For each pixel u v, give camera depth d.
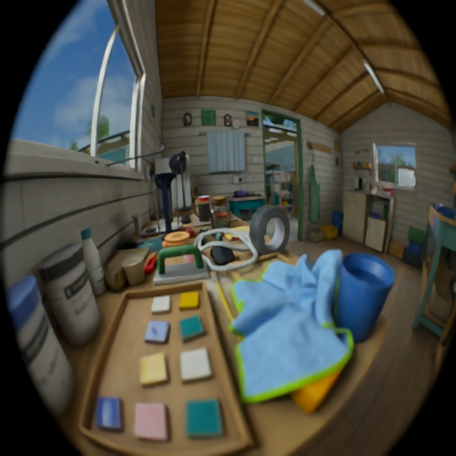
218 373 0.145
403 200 1.466
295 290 0.238
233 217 0.927
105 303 0.235
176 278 0.341
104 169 0.392
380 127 1.693
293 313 0.179
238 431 0.082
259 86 1.793
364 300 0.128
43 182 0.108
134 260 0.358
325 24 0.669
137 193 0.866
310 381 0.094
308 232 2.911
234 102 1.990
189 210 1.270
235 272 0.346
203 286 0.294
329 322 0.152
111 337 0.155
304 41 1.007
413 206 1.227
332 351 0.112
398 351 0.422
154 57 0.920
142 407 0.083
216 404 0.105
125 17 0.241
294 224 4.029
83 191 0.290
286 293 0.244
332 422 0.350
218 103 1.921
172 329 0.205
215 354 0.170
